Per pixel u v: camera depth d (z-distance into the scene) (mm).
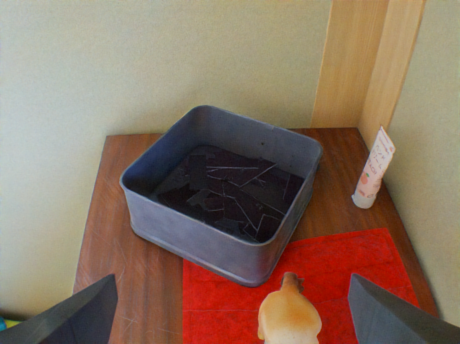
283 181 550
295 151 547
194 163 560
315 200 556
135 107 635
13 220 824
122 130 667
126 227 515
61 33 525
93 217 527
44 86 586
